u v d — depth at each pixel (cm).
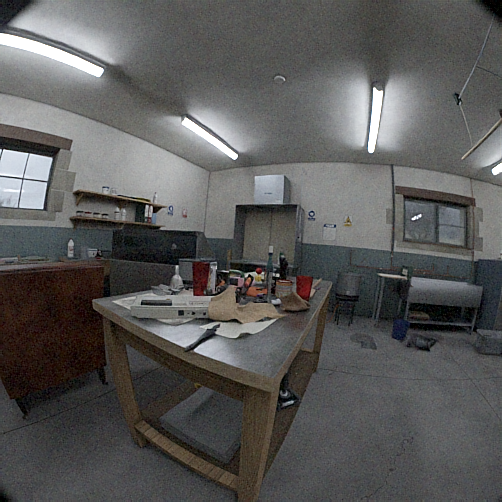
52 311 79.5
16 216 137.0
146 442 80.2
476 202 252.8
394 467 62.3
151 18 72.3
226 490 60.3
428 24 43.0
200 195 479.2
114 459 60.9
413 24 51.3
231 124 273.7
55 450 44.5
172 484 57.8
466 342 200.9
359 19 69.6
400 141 239.9
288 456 85.8
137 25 75.3
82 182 221.7
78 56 80.7
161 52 117.7
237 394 48.6
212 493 57.3
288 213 405.2
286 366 47.3
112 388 120.6
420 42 65.8
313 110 220.0
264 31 102.2
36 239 169.7
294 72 154.4
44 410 66.6
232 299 74.7
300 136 295.9
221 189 485.3
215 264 258.0
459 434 63.7
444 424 80.1
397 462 65.2
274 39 111.2
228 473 58.2
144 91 174.9
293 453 88.0
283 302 90.8
